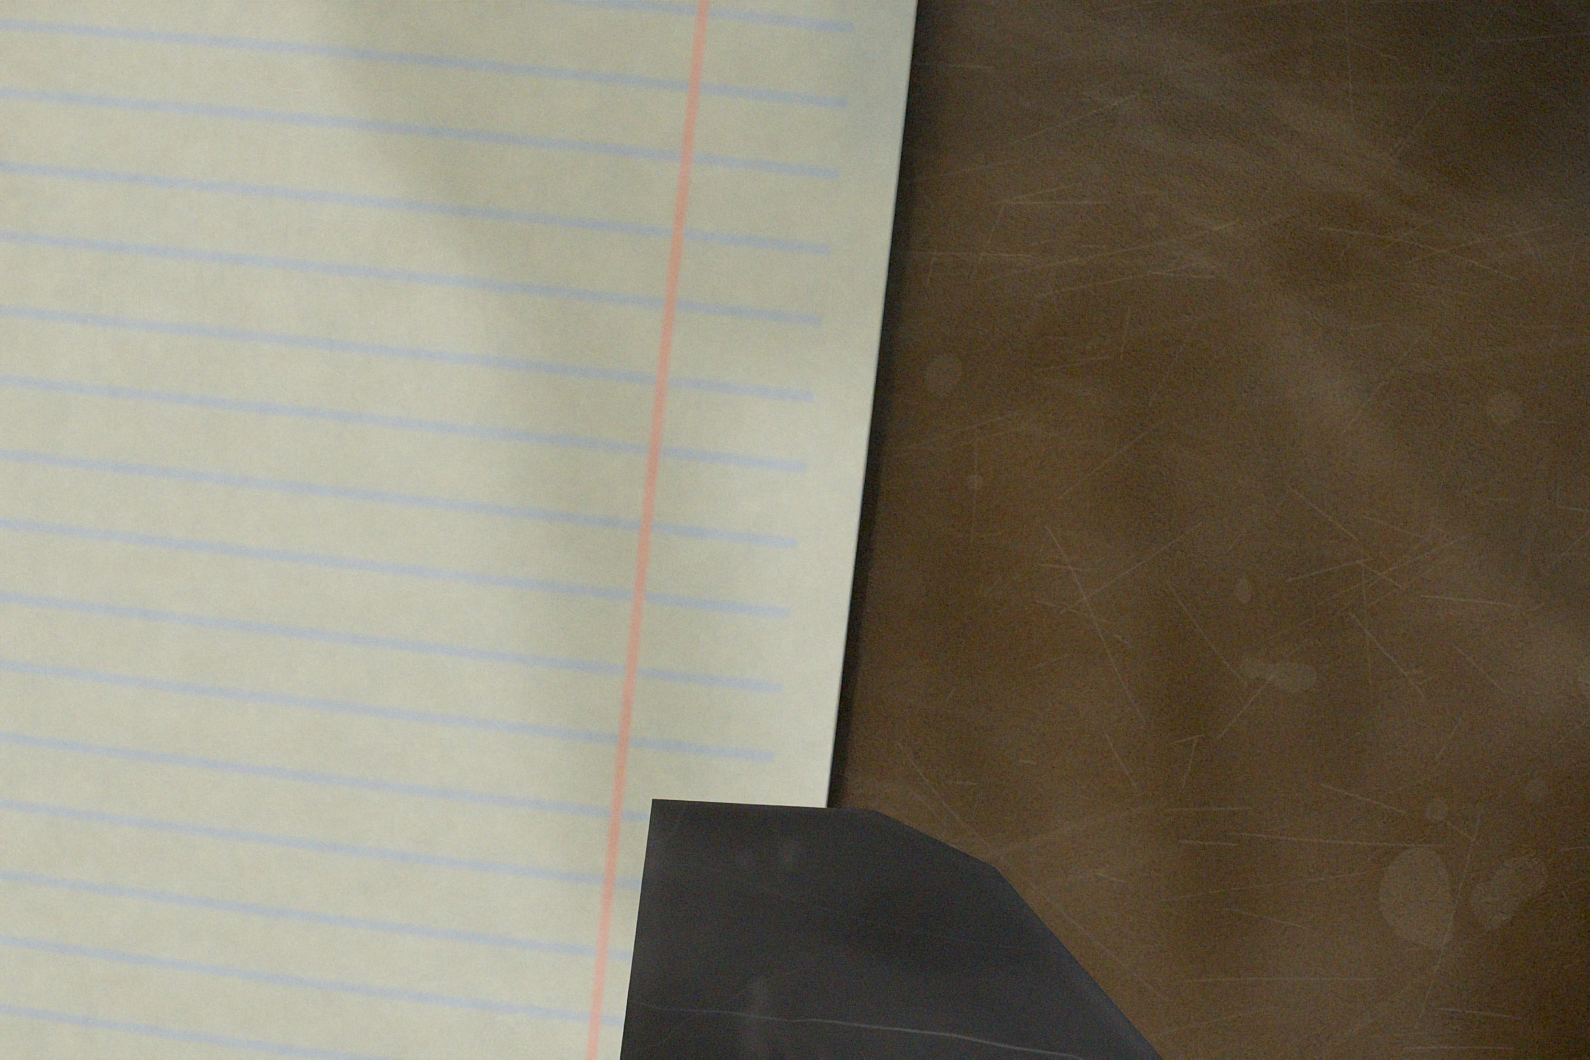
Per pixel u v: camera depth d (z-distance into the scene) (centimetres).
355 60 25.8
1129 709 27.0
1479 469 26.8
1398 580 26.9
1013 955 8.4
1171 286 26.6
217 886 26.6
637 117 25.9
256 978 26.7
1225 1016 27.3
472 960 26.6
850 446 26.2
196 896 26.6
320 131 25.9
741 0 25.8
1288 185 26.5
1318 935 27.2
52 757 26.5
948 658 27.0
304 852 26.6
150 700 26.4
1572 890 27.2
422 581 26.3
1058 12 26.4
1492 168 26.5
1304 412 26.7
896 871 9.0
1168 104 26.4
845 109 25.9
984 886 8.9
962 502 26.8
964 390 26.7
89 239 26.0
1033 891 27.2
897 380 26.7
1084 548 26.9
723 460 26.2
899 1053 7.8
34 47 25.8
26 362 26.1
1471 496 26.8
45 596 26.3
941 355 26.7
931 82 26.4
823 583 26.3
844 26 25.8
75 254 26.0
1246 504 26.8
